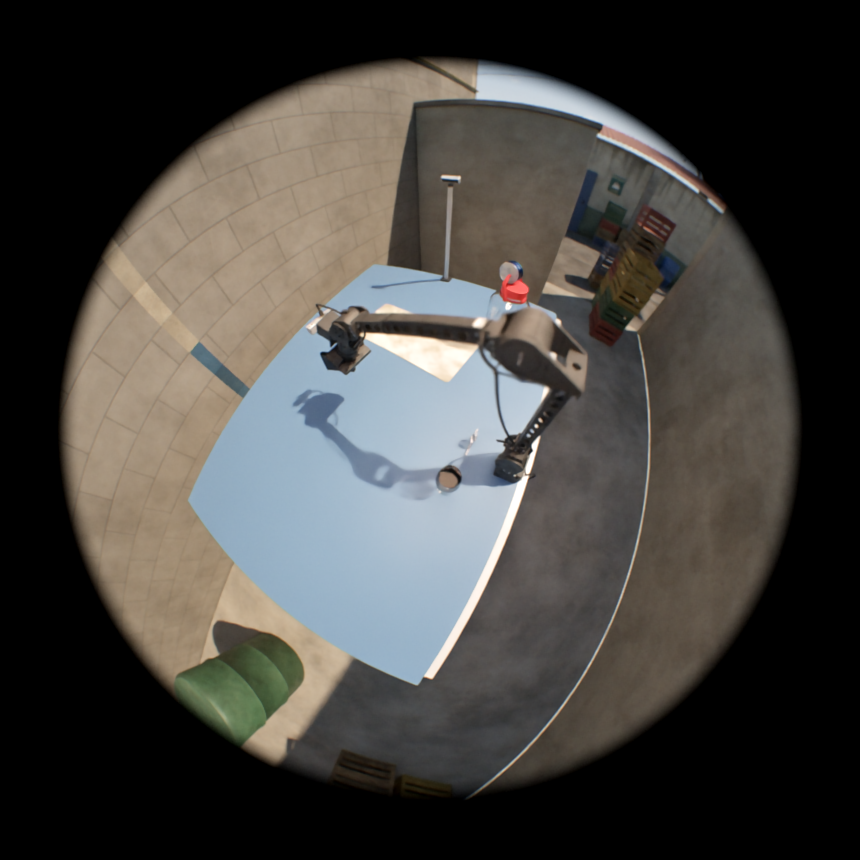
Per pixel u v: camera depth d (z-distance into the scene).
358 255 1.330
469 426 0.804
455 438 0.786
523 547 1.405
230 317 0.764
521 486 0.718
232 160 0.260
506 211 1.263
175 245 0.324
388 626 0.533
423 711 0.848
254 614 1.113
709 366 0.990
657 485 1.382
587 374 2.022
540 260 1.522
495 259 1.733
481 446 0.774
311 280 1.114
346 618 0.537
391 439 0.786
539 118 0.450
